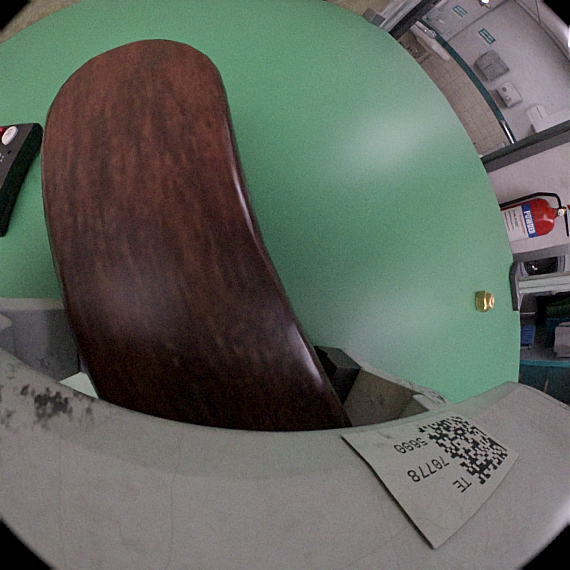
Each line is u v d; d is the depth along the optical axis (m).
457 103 1.743
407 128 0.136
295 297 0.082
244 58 0.087
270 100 0.089
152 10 0.063
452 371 0.124
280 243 0.083
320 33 0.122
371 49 0.154
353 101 0.114
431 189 0.133
